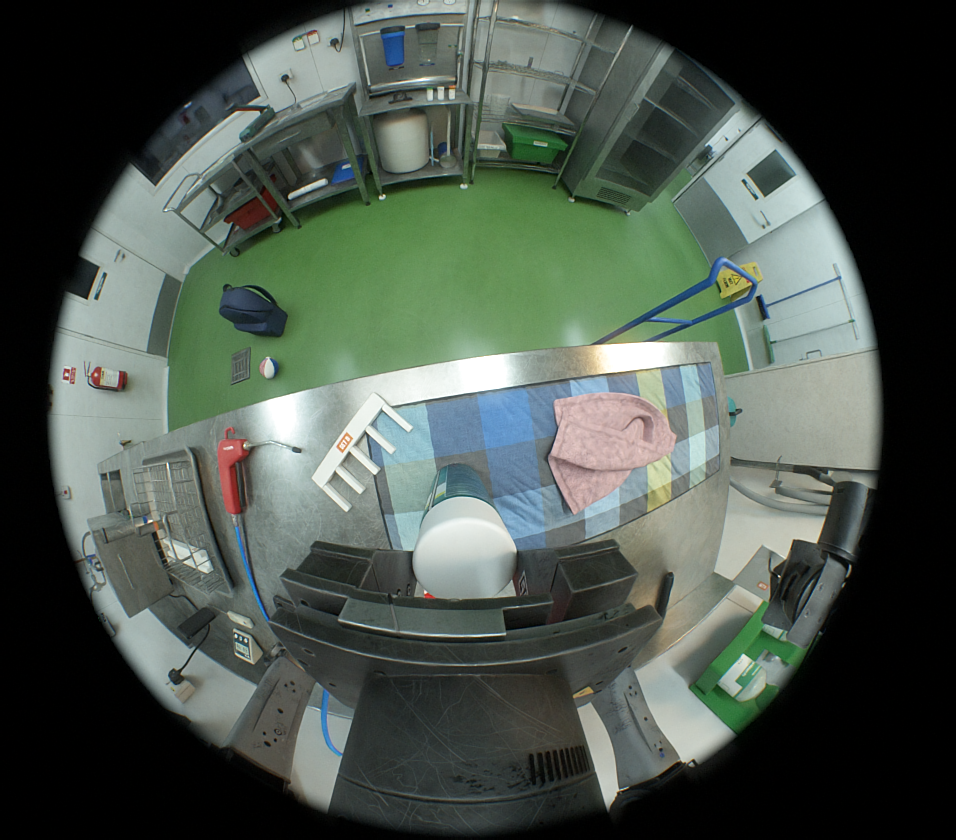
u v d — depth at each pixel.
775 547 0.215
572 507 0.292
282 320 1.097
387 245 1.202
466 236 1.233
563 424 0.302
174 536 0.250
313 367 1.151
